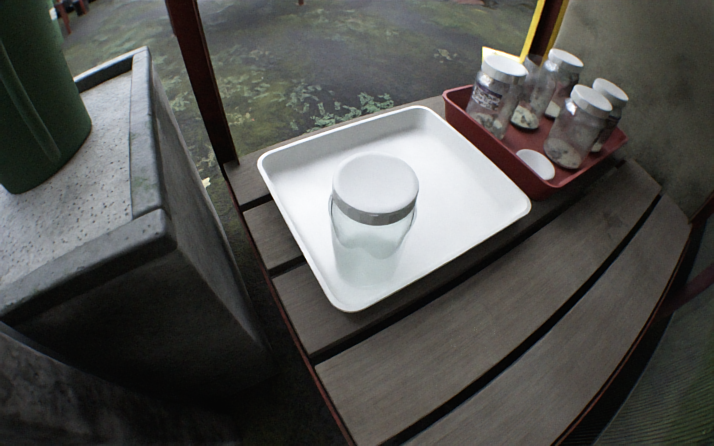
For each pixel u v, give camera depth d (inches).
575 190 16.94
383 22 55.01
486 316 12.41
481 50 48.90
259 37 50.15
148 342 8.81
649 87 17.31
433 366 11.25
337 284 13.24
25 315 5.18
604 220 15.57
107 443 5.60
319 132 19.34
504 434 9.52
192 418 11.39
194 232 9.73
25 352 4.24
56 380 4.87
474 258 14.09
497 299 12.85
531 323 12.13
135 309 7.35
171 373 11.33
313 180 16.76
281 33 50.97
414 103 21.60
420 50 46.79
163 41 53.23
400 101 36.74
